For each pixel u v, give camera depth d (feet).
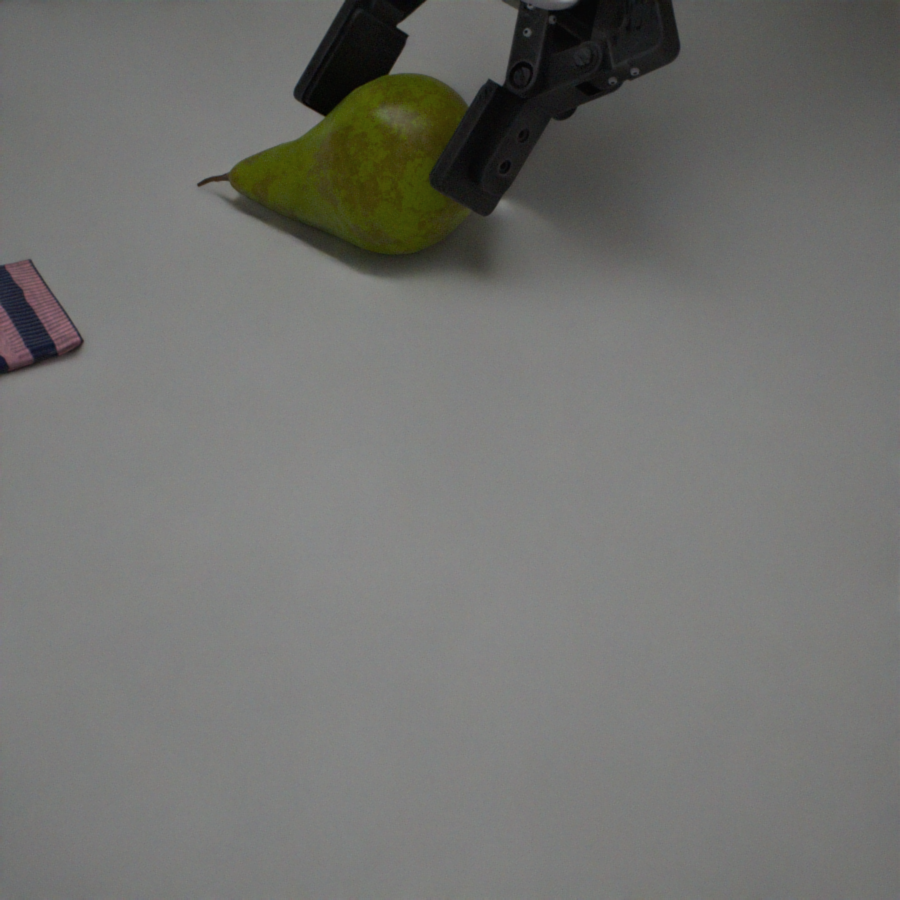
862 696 1.766
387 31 2.309
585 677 1.782
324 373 2.126
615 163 2.458
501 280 2.262
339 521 1.943
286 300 2.230
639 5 2.082
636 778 1.691
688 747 1.718
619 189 2.412
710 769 1.699
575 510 1.957
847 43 2.700
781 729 1.735
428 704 1.756
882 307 2.224
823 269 2.282
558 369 2.134
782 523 1.943
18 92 2.588
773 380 2.120
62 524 1.938
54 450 2.025
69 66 2.641
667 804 1.669
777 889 1.602
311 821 1.654
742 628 1.831
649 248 2.314
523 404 2.087
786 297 2.239
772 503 1.966
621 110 2.558
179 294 2.238
